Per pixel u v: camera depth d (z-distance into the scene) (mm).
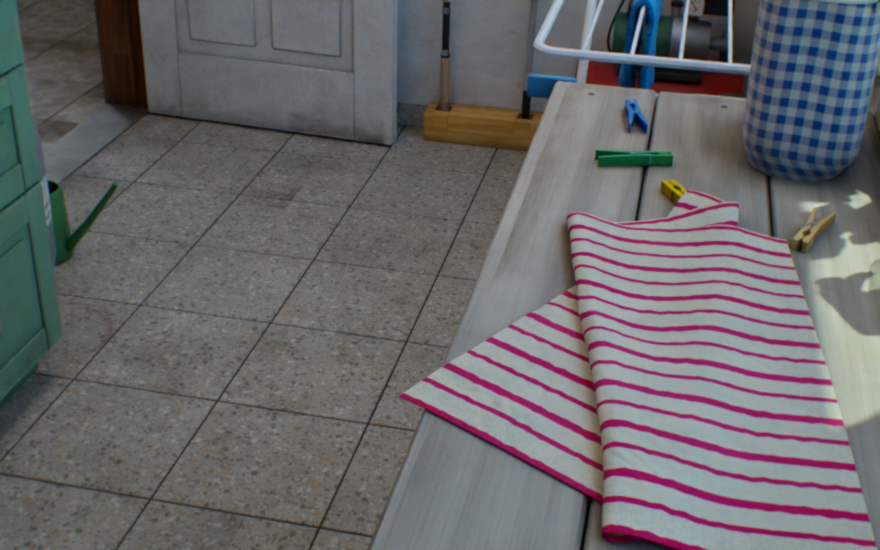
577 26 3325
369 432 2187
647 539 640
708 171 1112
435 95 3510
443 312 2584
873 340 846
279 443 2151
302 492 2030
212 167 3257
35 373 2339
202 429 2184
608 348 798
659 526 649
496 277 916
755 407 763
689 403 753
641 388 761
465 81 3470
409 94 3526
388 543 644
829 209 1042
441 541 647
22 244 2118
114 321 2518
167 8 3420
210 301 2603
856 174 1113
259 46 3399
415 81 3504
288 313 2565
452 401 762
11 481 2038
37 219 2153
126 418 2209
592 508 677
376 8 3235
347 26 3294
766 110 1076
